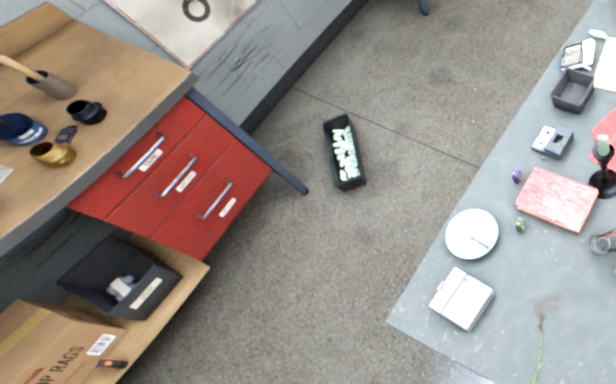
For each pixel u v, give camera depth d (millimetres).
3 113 1505
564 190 1386
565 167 1458
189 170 1736
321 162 2465
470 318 1237
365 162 2461
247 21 2272
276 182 2418
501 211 1400
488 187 1433
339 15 2791
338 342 2077
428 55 2756
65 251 1936
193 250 1870
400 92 2646
